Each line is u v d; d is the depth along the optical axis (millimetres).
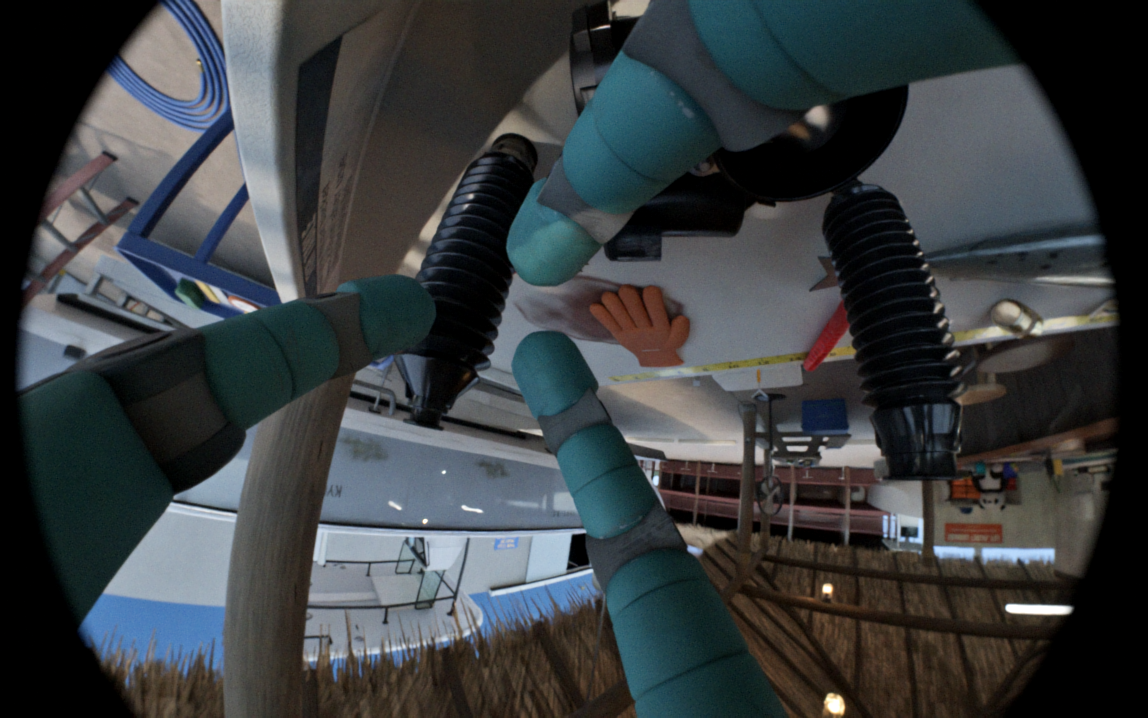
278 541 411
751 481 3506
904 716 1472
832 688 2127
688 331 354
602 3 66
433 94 130
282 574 404
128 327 1169
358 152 148
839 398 2975
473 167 136
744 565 3184
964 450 1383
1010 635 973
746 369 461
